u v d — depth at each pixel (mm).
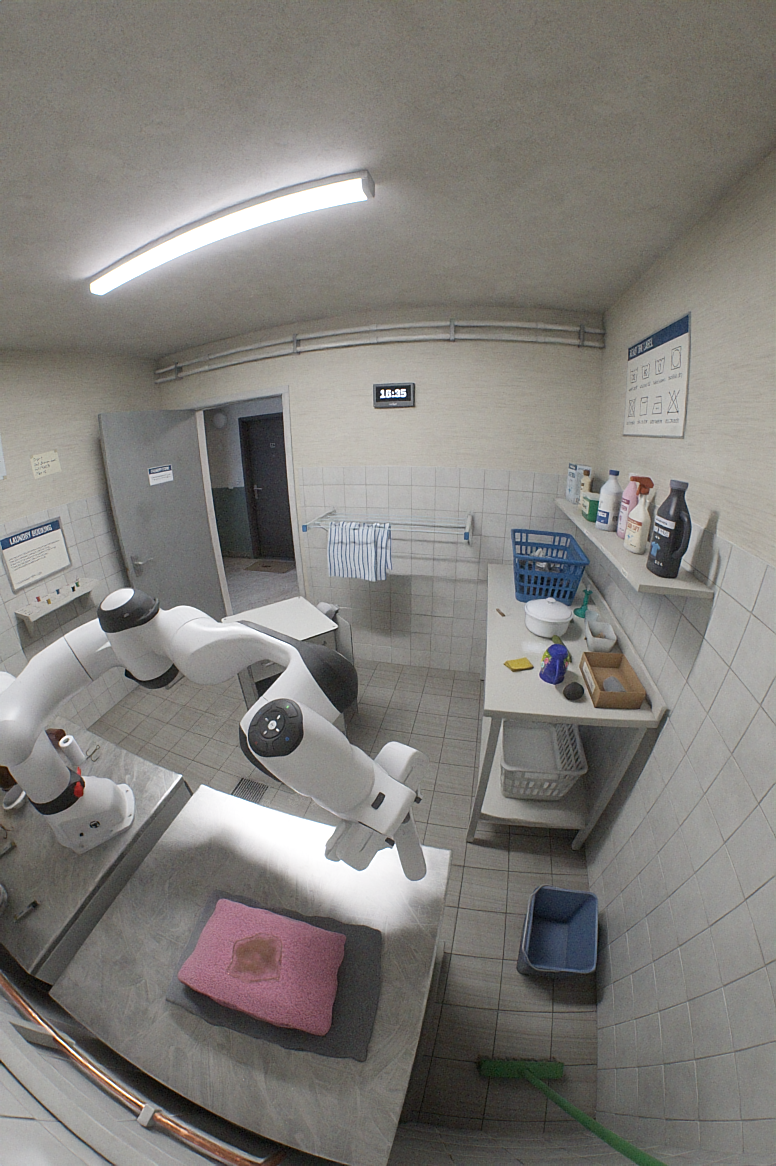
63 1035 186
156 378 2311
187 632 552
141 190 523
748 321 539
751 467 639
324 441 2305
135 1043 232
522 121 410
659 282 925
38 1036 147
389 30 196
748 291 502
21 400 1337
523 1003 811
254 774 1858
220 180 583
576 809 1392
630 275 1075
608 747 1417
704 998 371
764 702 555
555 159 521
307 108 384
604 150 442
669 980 508
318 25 175
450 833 1549
